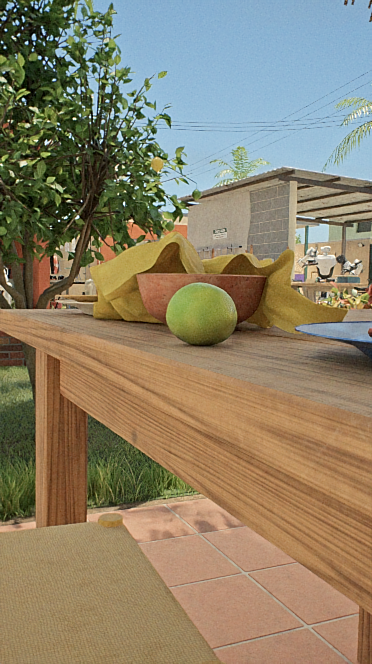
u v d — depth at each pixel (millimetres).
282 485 407
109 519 884
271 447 281
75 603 666
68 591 692
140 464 2815
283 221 11193
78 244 2941
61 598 677
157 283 584
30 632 610
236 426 311
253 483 441
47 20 3177
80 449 1002
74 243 18872
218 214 13460
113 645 590
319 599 1621
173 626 625
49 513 989
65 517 1000
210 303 458
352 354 437
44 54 3242
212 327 458
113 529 869
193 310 458
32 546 809
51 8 3111
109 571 742
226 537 2011
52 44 3259
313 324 457
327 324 467
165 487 2469
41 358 986
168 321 478
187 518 2171
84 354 568
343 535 351
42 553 788
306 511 383
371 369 358
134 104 2559
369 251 17984
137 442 658
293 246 11120
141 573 738
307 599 1620
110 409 742
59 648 584
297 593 1651
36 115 2384
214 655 581
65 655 573
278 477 411
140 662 564
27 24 3400
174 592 1646
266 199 11701
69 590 694
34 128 2774
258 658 1360
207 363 372
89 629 617
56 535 845
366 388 289
